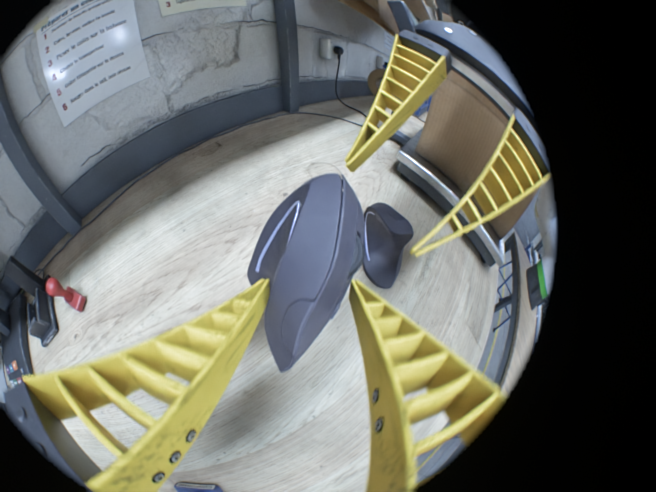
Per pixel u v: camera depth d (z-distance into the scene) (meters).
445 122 0.157
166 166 0.391
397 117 0.063
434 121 0.179
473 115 0.088
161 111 0.331
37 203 0.224
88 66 0.144
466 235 0.203
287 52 0.332
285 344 0.072
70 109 0.180
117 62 0.183
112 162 0.320
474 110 0.080
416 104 0.056
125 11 0.091
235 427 0.123
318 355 0.165
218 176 0.342
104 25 0.091
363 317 0.056
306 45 0.367
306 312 0.065
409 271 0.198
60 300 0.217
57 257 0.280
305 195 0.078
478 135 0.100
